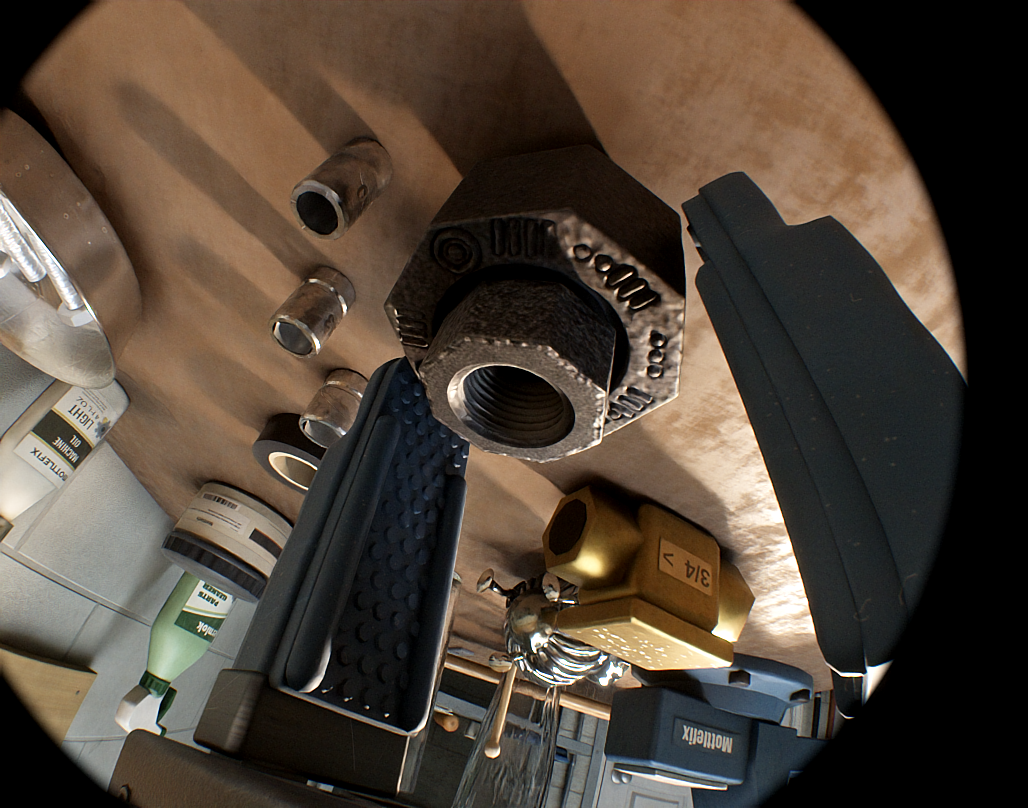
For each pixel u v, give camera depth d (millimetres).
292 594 66
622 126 94
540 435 82
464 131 106
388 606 74
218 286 183
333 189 99
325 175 101
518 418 87
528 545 269
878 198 83
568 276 76
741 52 75
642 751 285
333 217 112
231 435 299
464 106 102
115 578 537
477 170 83
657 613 159
